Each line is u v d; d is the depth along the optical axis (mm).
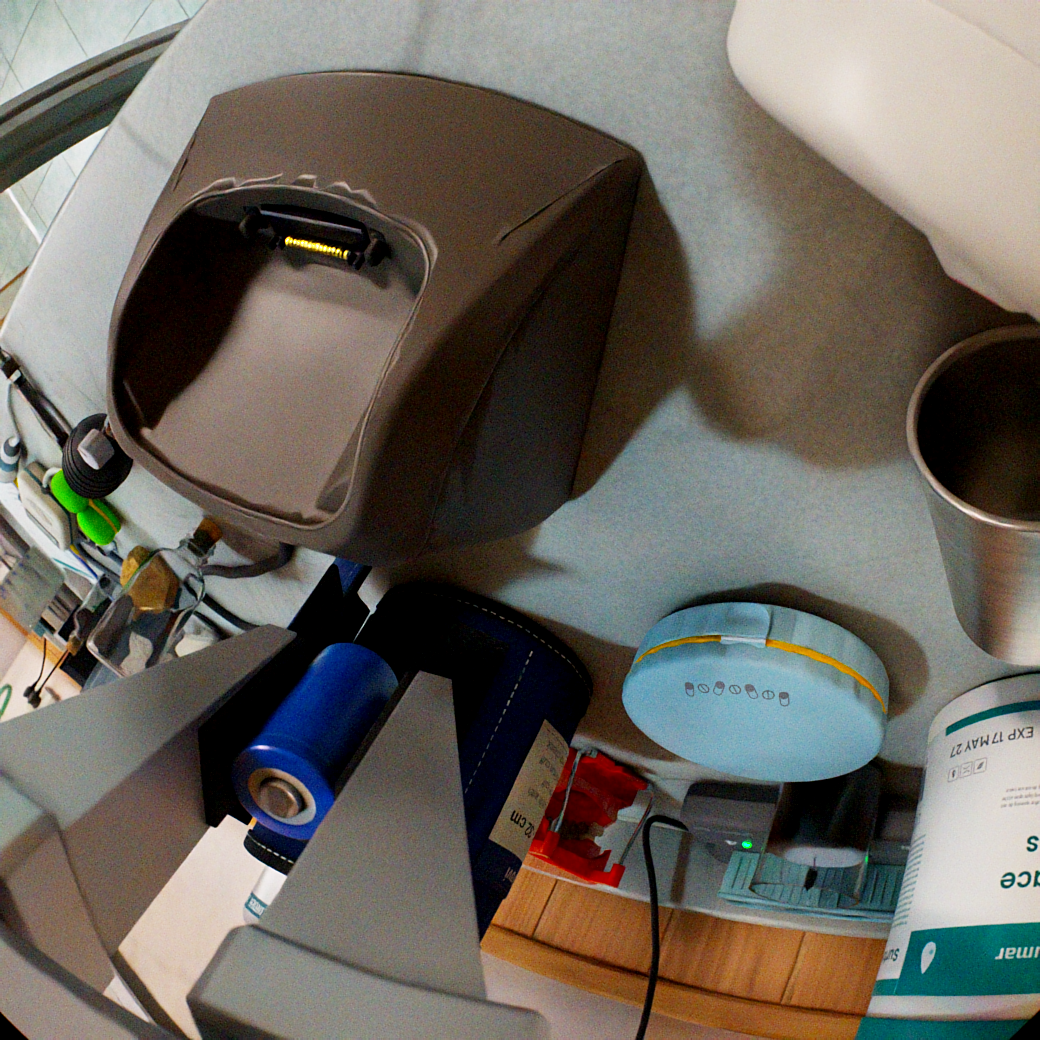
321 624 191
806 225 102
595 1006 351
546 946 396
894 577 156
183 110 131
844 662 163
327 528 106
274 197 108
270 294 124
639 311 133
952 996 101
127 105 135
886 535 147
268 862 187
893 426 124
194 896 576
